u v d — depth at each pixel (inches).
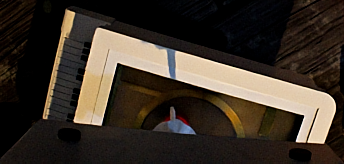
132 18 12.36
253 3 12.54
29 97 12.45
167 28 12.47
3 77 12.31
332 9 12.71
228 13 12.62
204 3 12.45
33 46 12.26
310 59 12.86
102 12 12.28
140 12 12.36
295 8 12.63
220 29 12.56
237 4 13.11
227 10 13.14
